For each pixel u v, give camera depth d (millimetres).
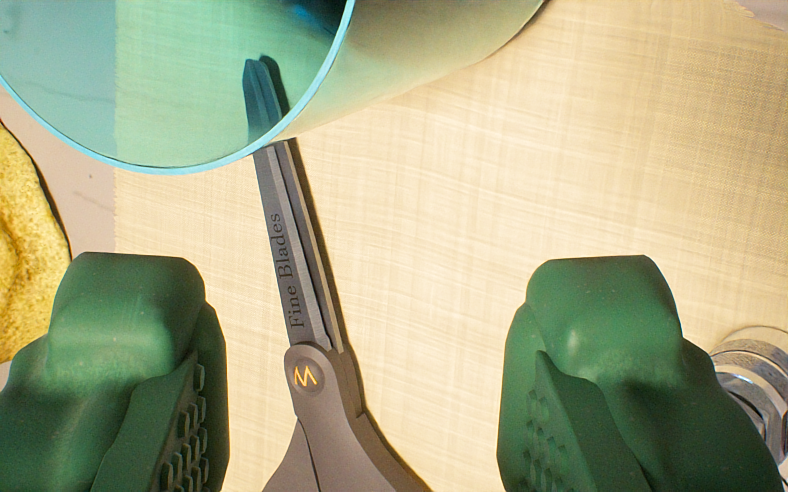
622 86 373
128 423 140
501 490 429
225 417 160
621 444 139
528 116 390
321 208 434
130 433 138
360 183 424
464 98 398
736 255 370
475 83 395
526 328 155
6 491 134
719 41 357
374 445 439
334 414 435
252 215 449
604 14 370
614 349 148
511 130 393
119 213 478
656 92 369
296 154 433
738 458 140
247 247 453
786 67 350
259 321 459
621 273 153
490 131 397
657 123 371
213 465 160
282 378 461
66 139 315
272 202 430
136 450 136
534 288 156
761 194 362
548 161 390
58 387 147
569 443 141
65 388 146
